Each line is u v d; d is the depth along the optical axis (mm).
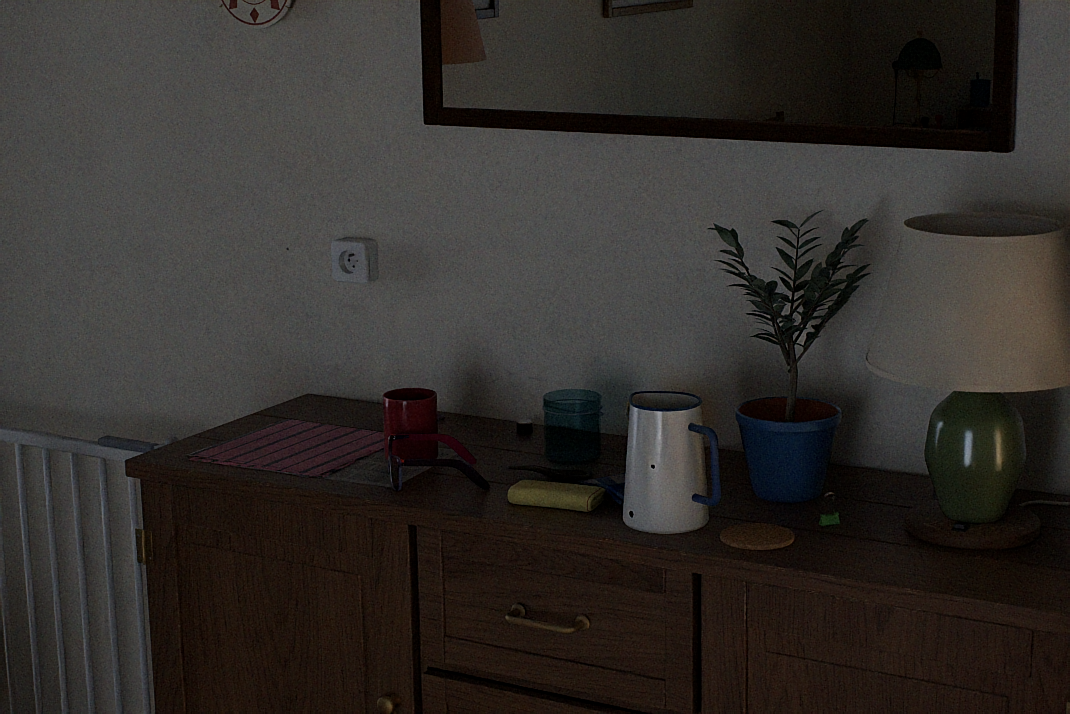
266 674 2940
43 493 3759
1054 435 2724
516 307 3129
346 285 3291
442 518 2693
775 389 2927
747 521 2631
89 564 3735
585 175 3016
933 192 2741
